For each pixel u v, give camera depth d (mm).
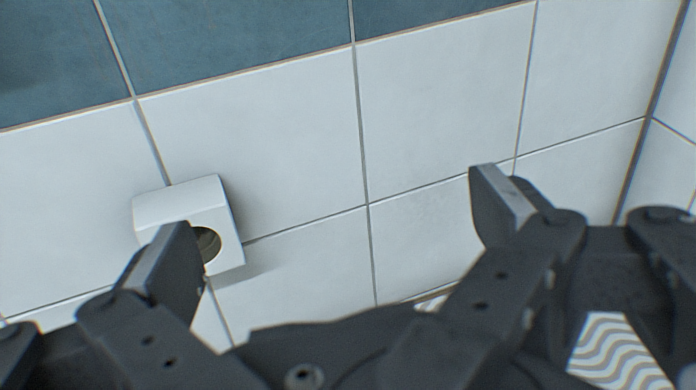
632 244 106
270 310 508
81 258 399
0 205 352
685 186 516
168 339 89
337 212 464
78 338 113
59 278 402
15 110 320
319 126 403
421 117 433
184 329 91
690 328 87
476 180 145
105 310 112
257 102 373
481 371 69
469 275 90
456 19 391
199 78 348
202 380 74
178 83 345
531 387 74
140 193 383
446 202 505
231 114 372
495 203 129
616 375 492
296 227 458
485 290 86
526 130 485
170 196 378
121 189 376
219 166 393
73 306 423
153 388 78
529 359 79
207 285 461
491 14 398
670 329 104
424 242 528
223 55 345
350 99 399
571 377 75
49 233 377
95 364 112
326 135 410
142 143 361
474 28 400
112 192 375
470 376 66
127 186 376
